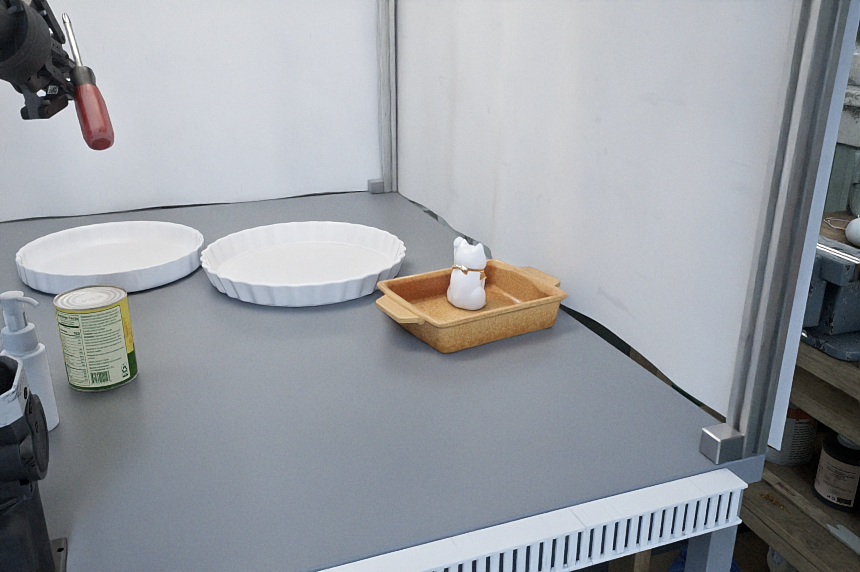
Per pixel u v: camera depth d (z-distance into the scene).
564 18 1.057
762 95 0.743
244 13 1.554
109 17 1.483
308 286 1.100
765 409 0.761
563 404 0.872
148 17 1.505
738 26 0.763
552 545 0.678
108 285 0.928
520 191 1.223
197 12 1.524
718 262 0.825
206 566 0.629
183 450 0.784
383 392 0.896
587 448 0.789
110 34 1.493
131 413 0.851
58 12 1.444
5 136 1.488
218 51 1.557
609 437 0.809
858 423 1.022
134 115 1.558
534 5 1.109
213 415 0.847
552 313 1.054
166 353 0.989
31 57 0.738
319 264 1.275
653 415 0.851
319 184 1.744
